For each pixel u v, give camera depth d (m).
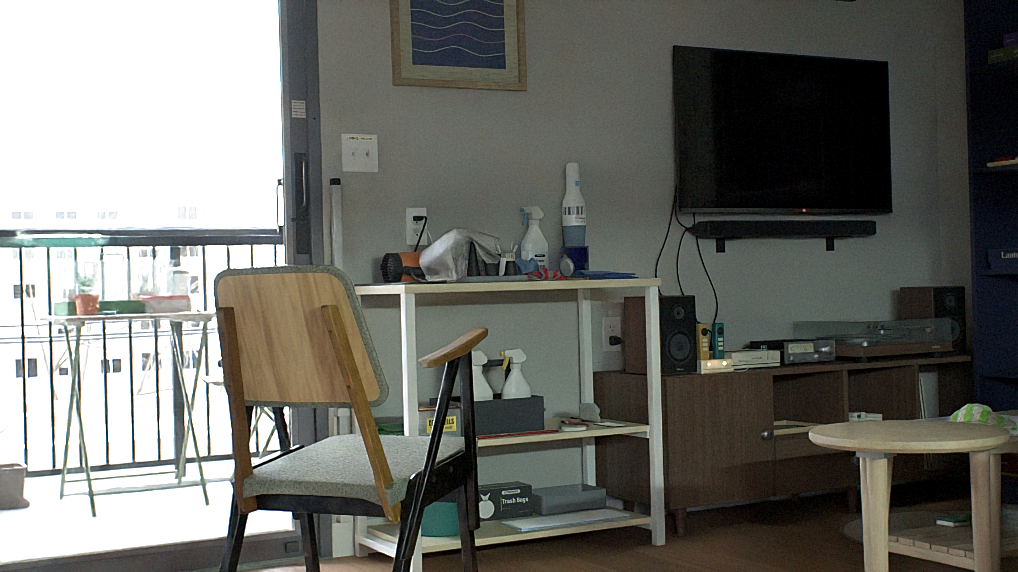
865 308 4.939
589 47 4.378
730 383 4.109
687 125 4.460
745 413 4.135
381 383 2.610
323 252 3.928
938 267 5.122
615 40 4.428
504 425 3.859
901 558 3.690
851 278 4.909
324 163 3.930
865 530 2.736
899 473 4.441
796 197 4.681
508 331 4.216
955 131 5.048
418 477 2.680
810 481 4.256
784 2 4.777
